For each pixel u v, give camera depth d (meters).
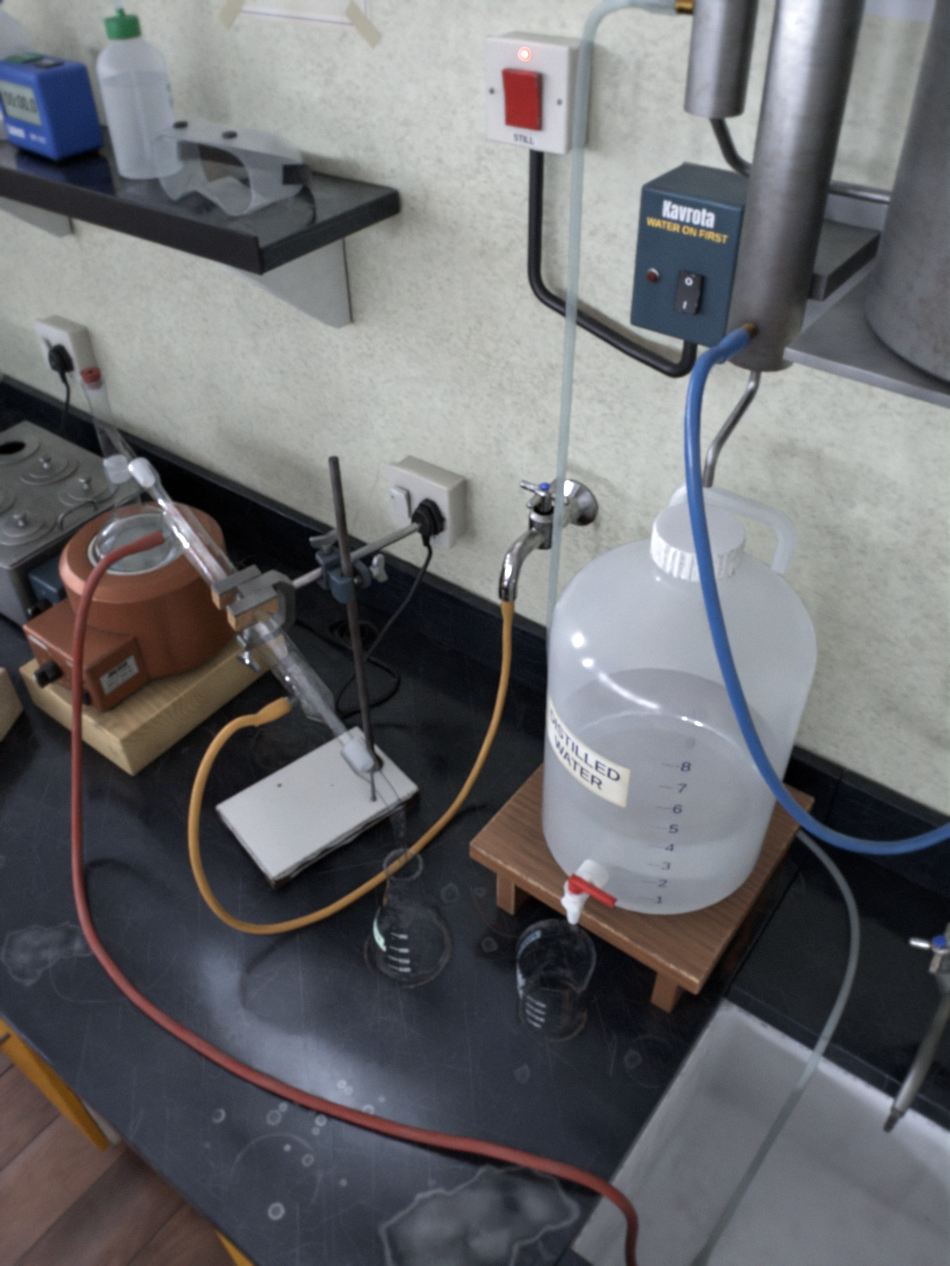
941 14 0.488
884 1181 1.011
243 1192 0.851
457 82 0.903
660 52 0.776
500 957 1.021
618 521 1.084
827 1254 1.006
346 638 1.364
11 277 1.598
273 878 1.070
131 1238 1.616
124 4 1.102
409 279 1.074
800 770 1.091
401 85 0.941
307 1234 0.826
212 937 1.042
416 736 1.252
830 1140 1.031
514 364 1.051
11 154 1.148
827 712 1.050
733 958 1.015
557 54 0.787
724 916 0.928
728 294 0.777
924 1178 0.966
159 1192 1.672
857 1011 0.968
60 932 1.047
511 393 1.076
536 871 0.970
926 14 0.651
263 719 0.903
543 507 1.039
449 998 0.988
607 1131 0.887
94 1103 0.910
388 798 1.149
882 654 0.966
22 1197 1.663
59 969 1.015
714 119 0.642
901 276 0.553
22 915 1.063
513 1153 0.853
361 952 1.027
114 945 1.035
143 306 1.411
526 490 1.144
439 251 1.028
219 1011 0.979
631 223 0.876
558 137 0.829
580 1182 0.840
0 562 1.314
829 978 0.995
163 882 1.094
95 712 1.199
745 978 0.998
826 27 0.553
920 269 0.536
